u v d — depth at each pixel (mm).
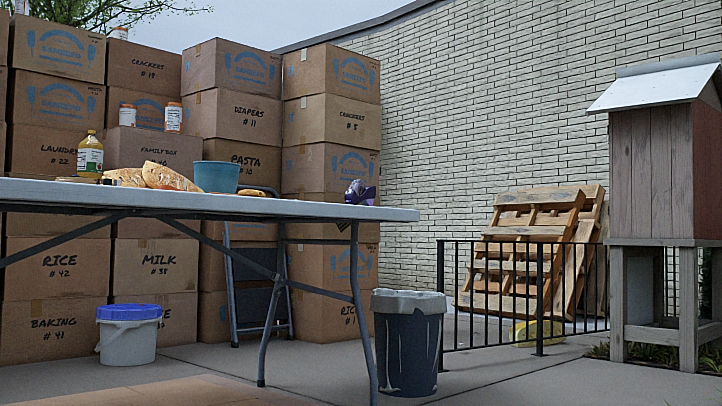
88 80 3613
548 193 5491
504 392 2568
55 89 3486
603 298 5242
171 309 3494
